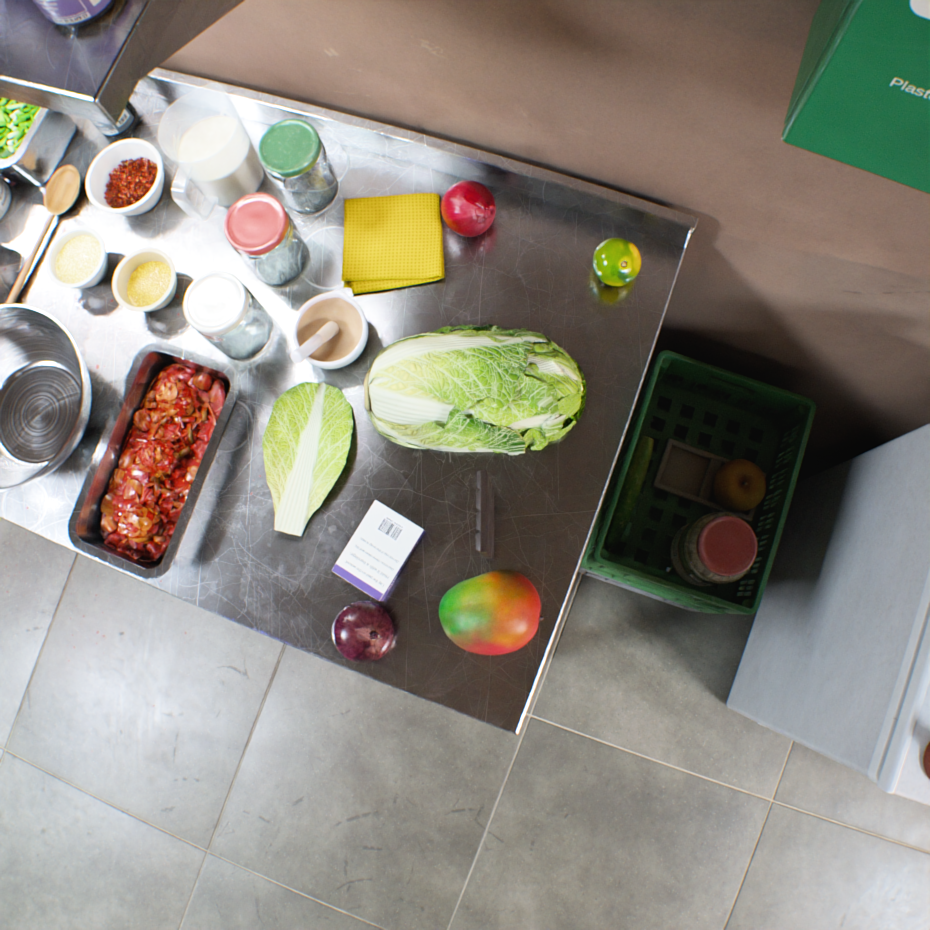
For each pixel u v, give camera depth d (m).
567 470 1.027
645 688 1.802
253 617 1.026
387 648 0.973
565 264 1.074
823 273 1.054
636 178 1.013
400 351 0.998
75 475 1.078
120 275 1.076
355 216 1.098
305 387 1.065
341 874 1.781
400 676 0.999
